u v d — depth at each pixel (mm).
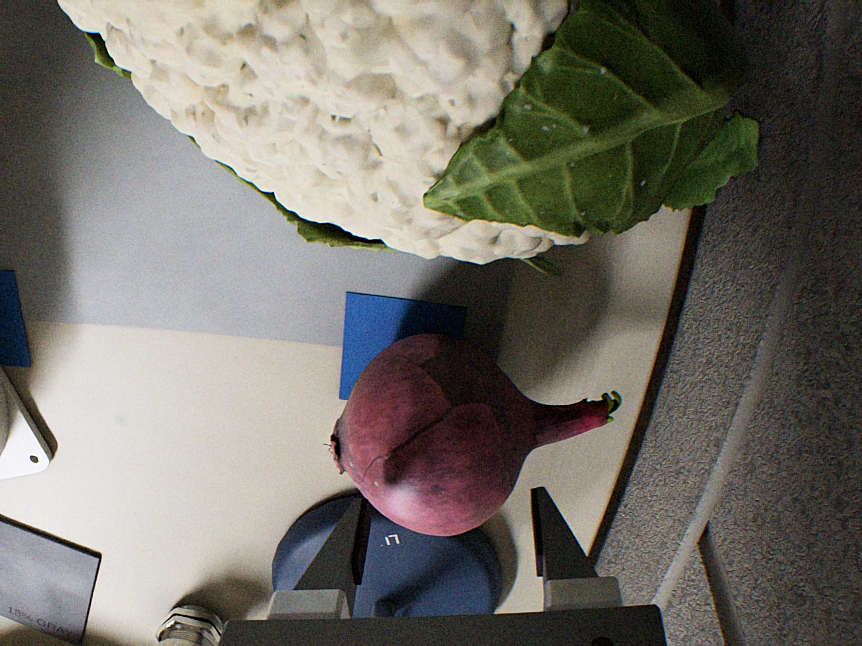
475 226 146
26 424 373
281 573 375
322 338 305
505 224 142
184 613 424
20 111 276
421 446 244
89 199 294
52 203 299
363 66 110
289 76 118
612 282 250
